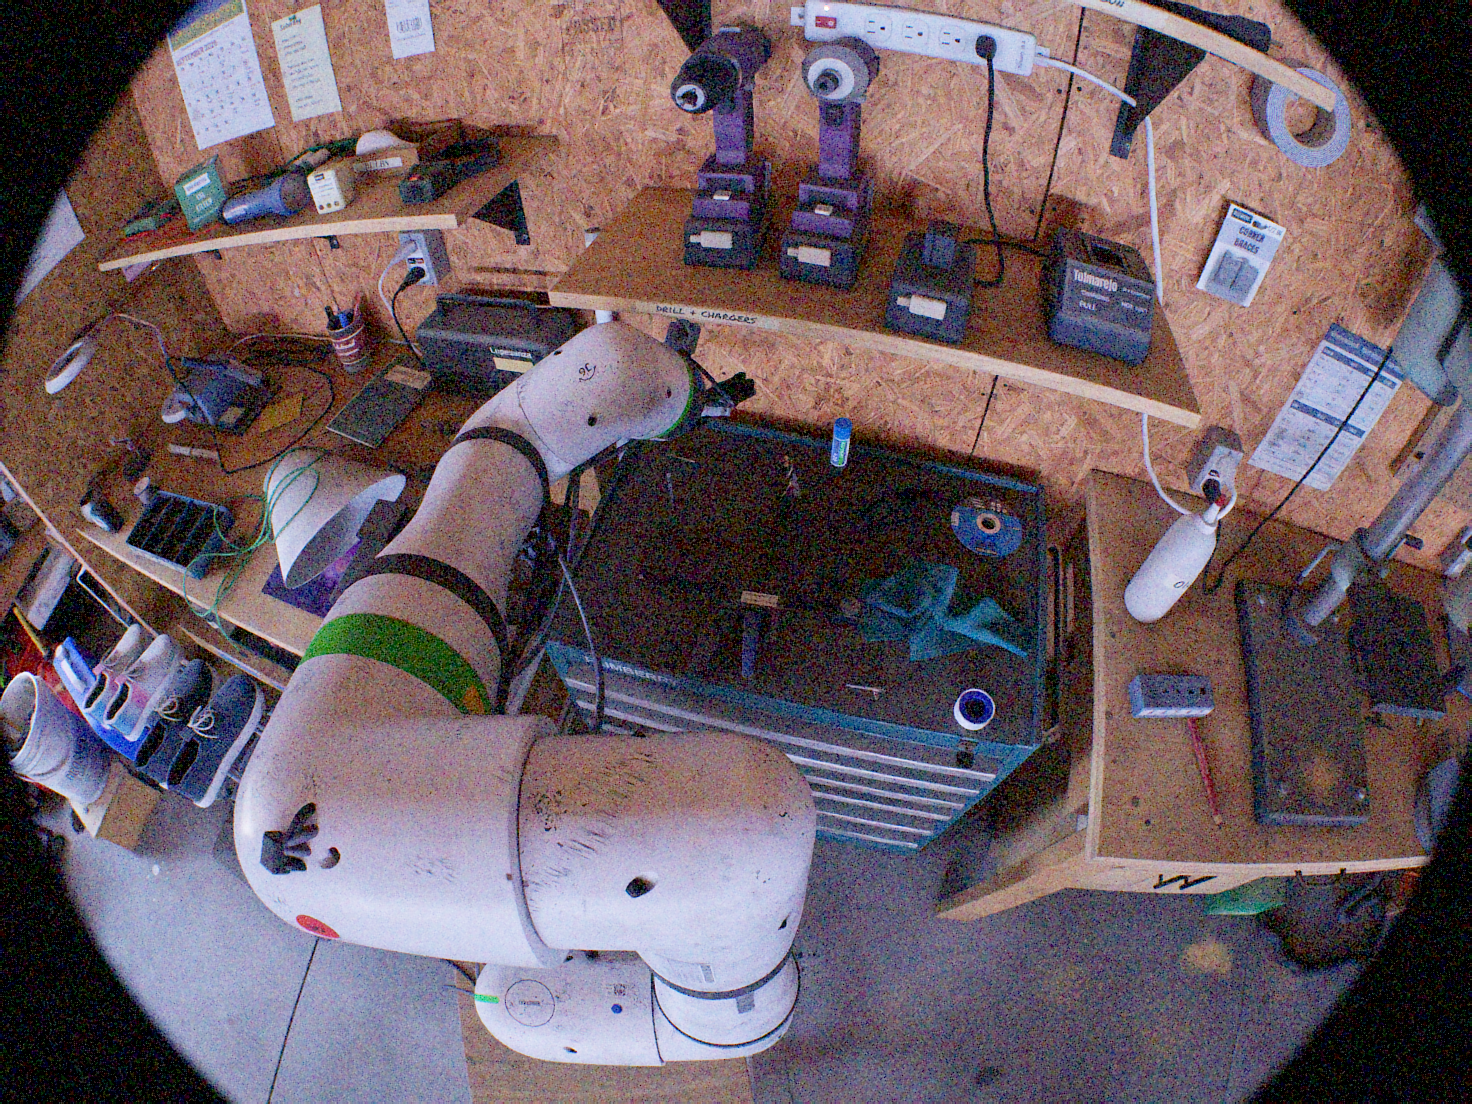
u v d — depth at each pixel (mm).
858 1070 1140
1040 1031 1152
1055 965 1253
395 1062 1090
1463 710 648
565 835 241
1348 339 629
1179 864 619
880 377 984
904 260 594
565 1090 606
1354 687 684
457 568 401
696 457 1060
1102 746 718
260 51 670
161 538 882
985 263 694
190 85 710
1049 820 1131
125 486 970
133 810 1312
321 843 224
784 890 248
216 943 1191
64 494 866
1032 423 964
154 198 902
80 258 761
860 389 1012
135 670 1003
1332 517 869
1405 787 599
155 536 870
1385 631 523
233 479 964
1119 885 1225
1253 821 626
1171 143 562
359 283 1071
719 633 848
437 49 680
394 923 224
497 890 224
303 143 825
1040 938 1302
